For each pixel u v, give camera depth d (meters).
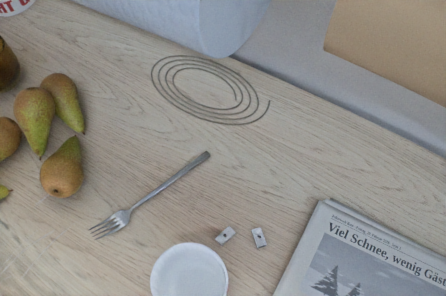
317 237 0.499
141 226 0.525
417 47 0.266
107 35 0.683
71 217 0.531
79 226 0.525
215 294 0.478
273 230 0.521
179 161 0.568
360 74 0.554
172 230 0.522
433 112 0.531
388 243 0.493
